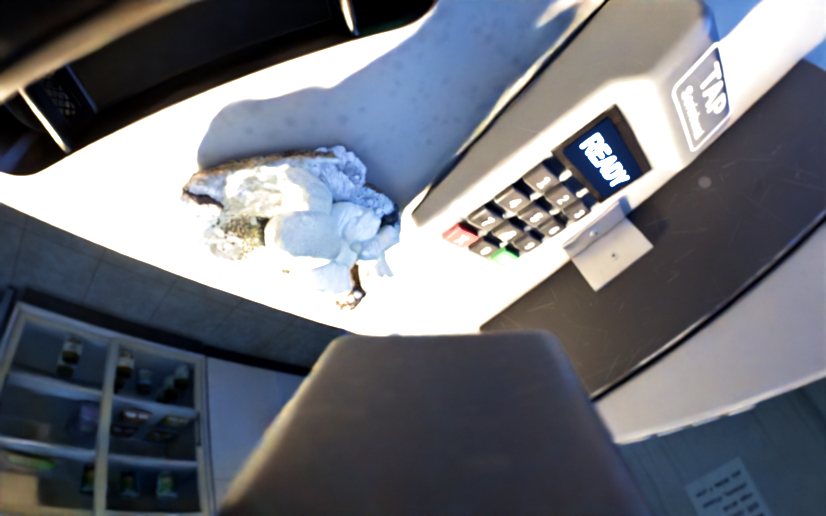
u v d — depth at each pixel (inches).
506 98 6.98
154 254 6.88
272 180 6.15
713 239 9.38
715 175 9.89
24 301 40.86
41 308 42.70
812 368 6.65
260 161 5.96
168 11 3.77
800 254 7.75
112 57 3.85
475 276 11.15
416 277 10.24
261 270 7.05
